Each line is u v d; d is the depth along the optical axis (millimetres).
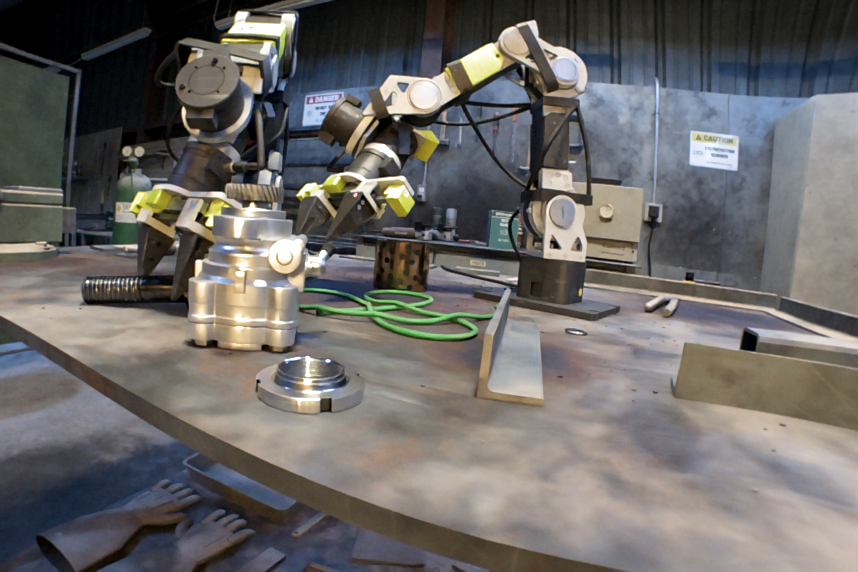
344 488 146
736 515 128
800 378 215
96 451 1440
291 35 521
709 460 170
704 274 2254
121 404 202
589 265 1963
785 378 219
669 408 236
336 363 244
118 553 739
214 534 830
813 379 212
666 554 111
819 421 211
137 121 4638
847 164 1561
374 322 417
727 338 455
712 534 119
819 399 210
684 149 2241
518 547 119
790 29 2071
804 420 213
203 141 367
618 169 2420
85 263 616
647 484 153
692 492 145
